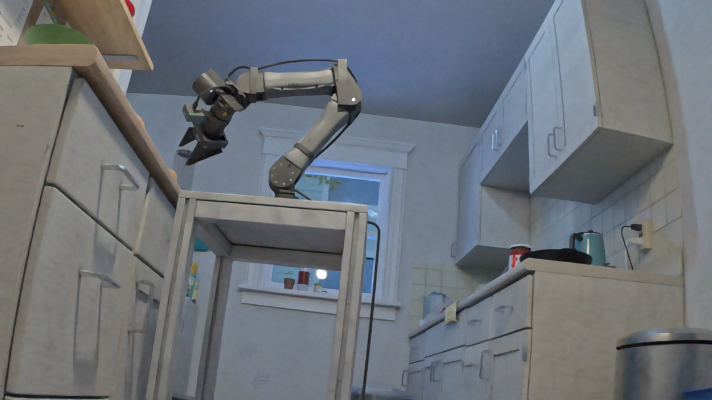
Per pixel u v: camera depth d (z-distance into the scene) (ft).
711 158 4.961
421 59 11.298
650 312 5.321
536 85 8.194
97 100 2.720
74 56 2.523
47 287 2.412
